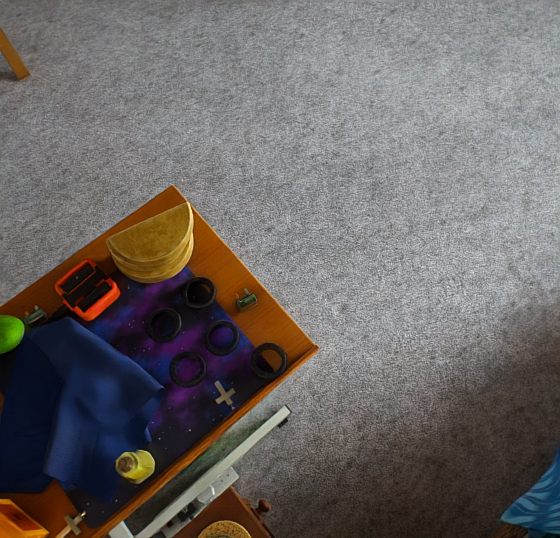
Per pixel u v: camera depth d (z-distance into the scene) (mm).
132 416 849
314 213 1831
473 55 2071
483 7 2159
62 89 2028
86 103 2004
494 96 2001
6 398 867
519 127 1950
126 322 912
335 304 1714
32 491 817
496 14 2145
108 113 1987
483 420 1581
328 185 1870
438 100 1996
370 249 1782
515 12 2148
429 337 1673
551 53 2072
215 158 1913
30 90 2028
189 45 2100
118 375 861
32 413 857
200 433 846
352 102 1996
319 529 1480
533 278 1740
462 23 2129
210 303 910
